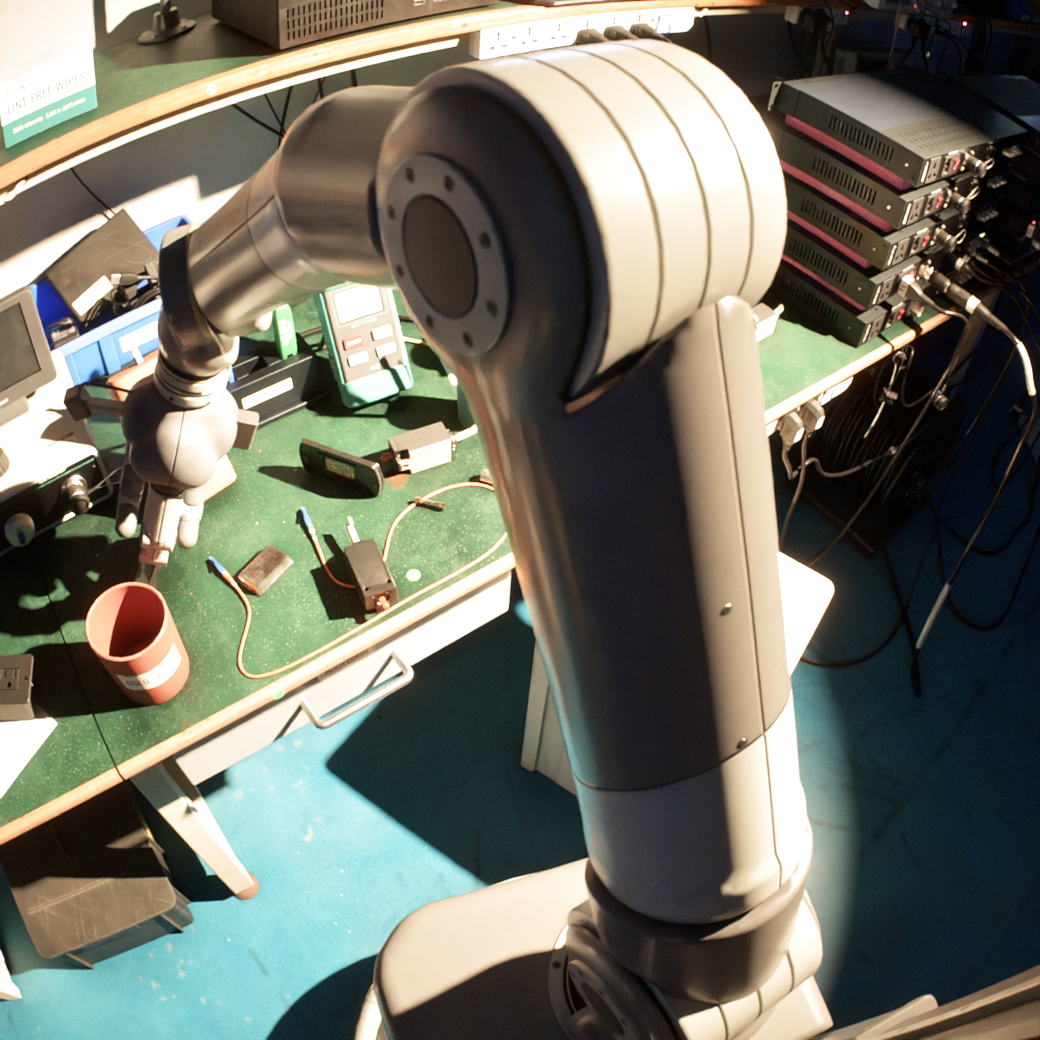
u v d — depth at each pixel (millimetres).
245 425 664
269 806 1350
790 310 1140
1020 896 1258
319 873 1283
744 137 218
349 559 789
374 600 780
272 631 770
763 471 263
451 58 1260
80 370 949
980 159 985
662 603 258
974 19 1400
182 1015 1079
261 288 414
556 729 1271
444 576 822
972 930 1224
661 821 302
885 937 1233
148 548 678
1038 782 1418
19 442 792
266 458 906
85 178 1005
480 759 1439
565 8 897
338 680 872
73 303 1000
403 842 1332
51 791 639
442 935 527
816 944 394
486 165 197
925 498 1856
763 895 325
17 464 772
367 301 909
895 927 1244
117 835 1133
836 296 1099
